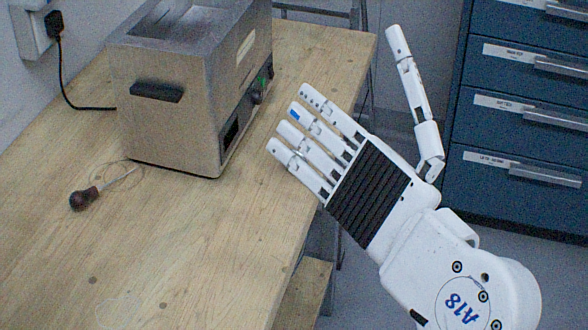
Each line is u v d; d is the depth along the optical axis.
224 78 0.938
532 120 1.845
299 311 1.614
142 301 0.807
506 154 1.946
